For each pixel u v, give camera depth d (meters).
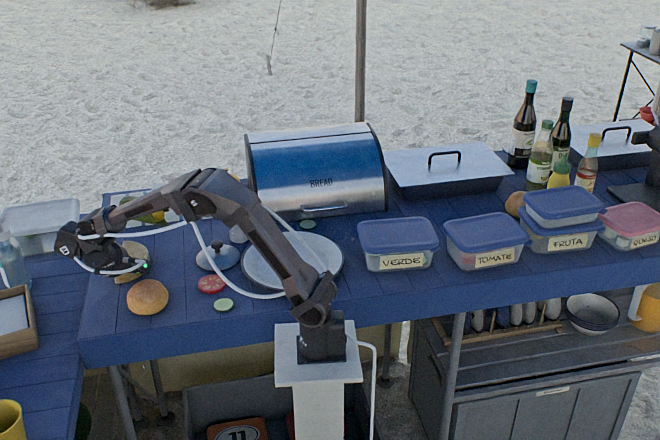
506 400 1.849
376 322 1.442
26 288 1.435
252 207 1.086
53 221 1.634
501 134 4.344
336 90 5.078
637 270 1.537
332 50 5.976
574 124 4.482
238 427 2.137
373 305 1.413
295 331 1.275
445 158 1.829
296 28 6.627
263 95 4.993
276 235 1.111
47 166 3.971
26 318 1.378
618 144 1.902
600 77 5.305
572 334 1.904
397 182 1.709
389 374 2.452
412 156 1.841
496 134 4.345
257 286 1.437
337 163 1.669
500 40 6.223
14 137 4.344
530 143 1.870
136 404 2.194
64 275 1.575
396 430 2.227
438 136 4.322
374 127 4.455
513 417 1.911
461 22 6.793
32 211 1.677
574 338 1.876
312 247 1.555
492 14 7.070
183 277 1.467
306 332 1.172
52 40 6.302
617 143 1.908
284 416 2.253
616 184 1.833
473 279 1.457
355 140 1.717
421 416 2.225
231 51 5.966
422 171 1.761
